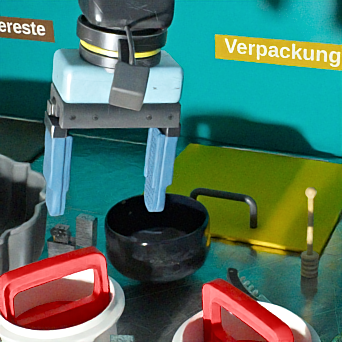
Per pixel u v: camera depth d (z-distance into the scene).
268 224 1.112
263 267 1.036
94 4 0.644
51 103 0.701
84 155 1.339
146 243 0.947
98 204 1.196
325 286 0.995
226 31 1.282
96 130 1.422
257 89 1.301
